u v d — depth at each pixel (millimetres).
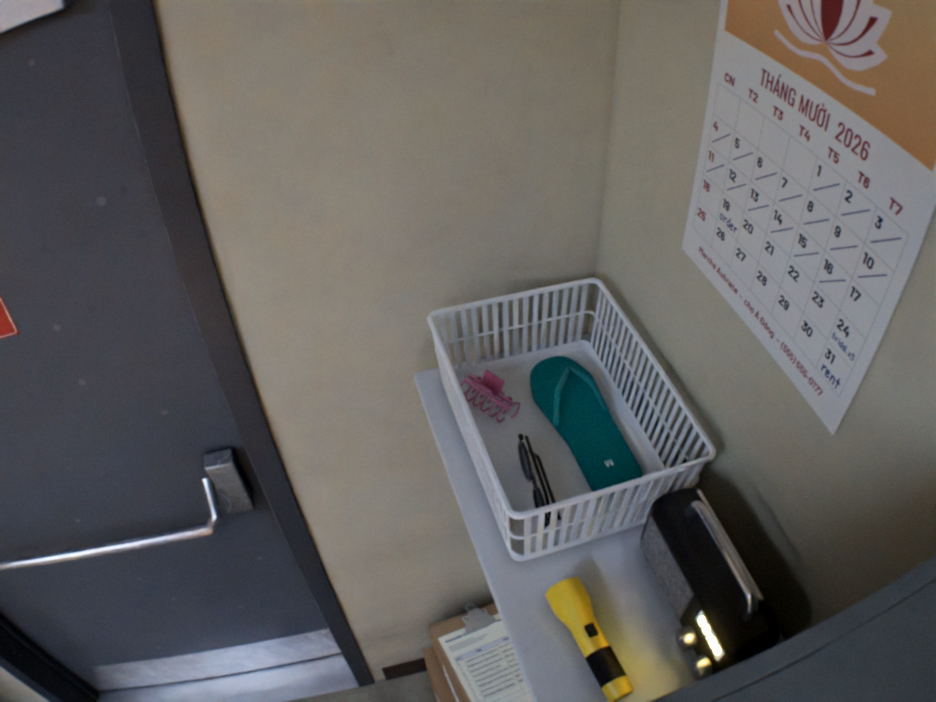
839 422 572
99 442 1142
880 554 539
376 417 1144
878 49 413
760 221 629
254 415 1044
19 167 769
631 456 902
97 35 698
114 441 1153
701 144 693
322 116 769
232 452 1248
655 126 783
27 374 991
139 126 688
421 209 901
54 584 1385
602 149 919
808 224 559
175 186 755
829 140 502
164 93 674
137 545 1191
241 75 701
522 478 898
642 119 808
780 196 588
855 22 426
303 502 1241
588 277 1075
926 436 466
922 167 410
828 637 274
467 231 947
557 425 944
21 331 936
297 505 1230
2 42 645
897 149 430
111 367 1045
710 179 695
